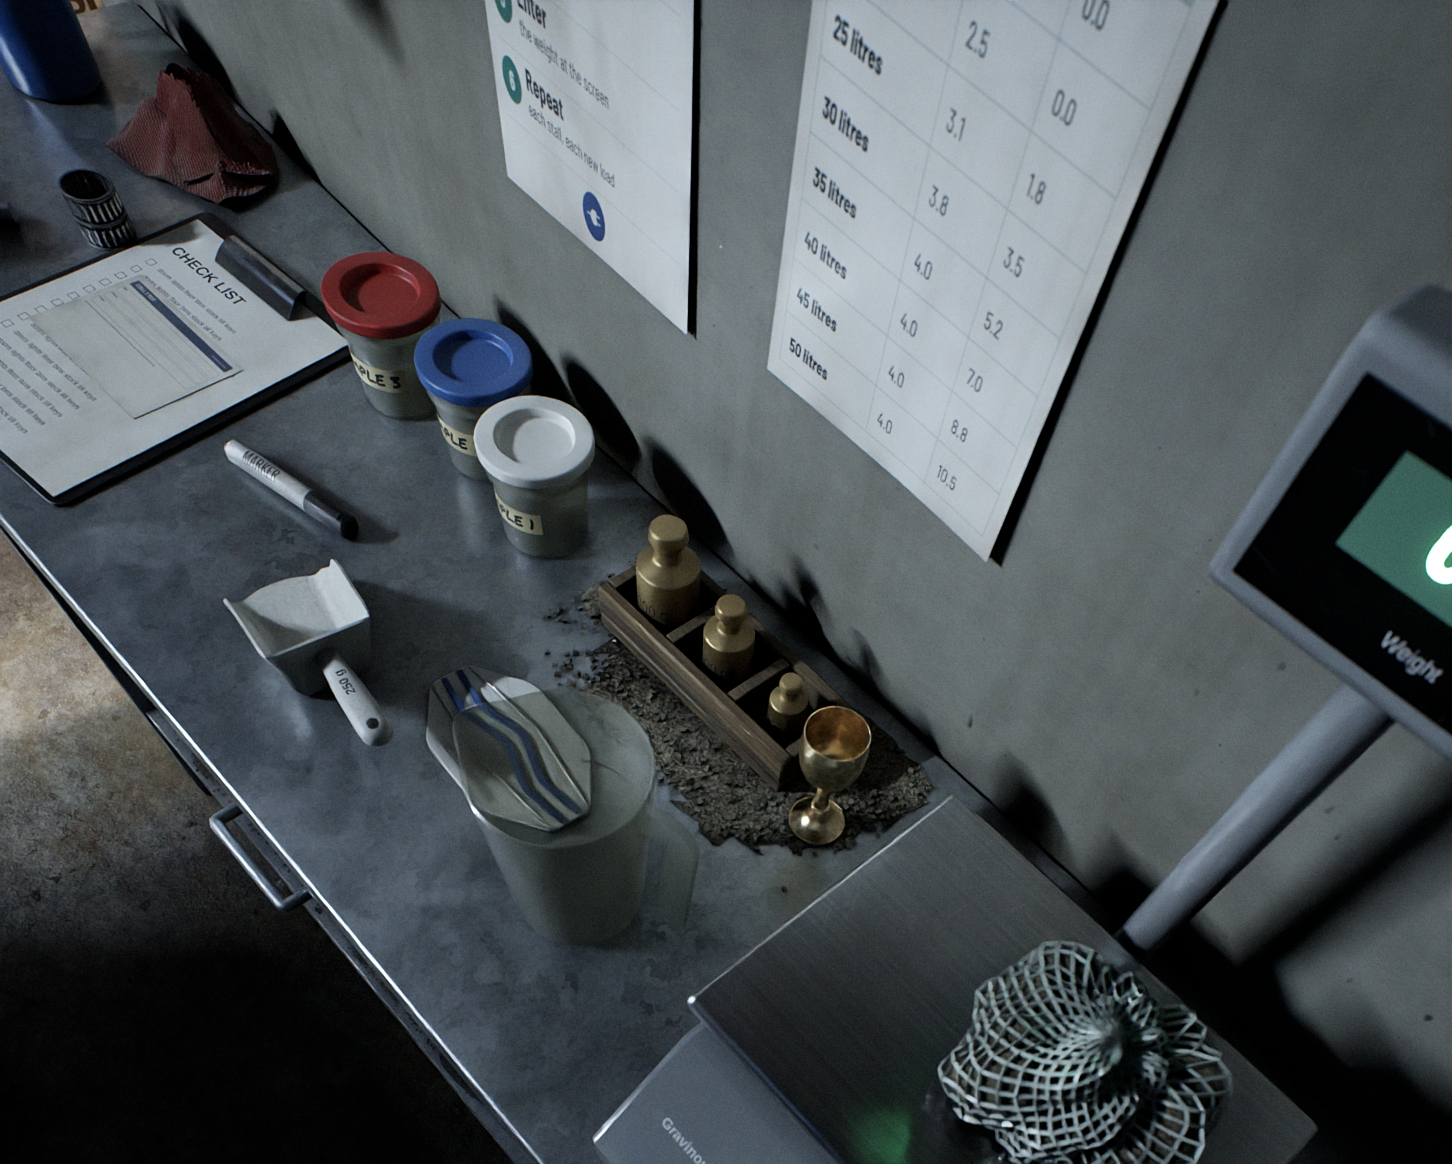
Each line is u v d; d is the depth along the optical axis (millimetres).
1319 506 349
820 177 515
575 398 814
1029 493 537
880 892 558
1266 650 490
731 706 687
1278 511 360
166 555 737
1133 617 536
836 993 531
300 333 836
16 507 740
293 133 908
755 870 679
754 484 707
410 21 697
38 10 870
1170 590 509
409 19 696
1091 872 689
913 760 729
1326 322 392
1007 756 681
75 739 1686
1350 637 368
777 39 495
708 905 665
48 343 801
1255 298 404
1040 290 463
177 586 727
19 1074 1455
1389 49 339
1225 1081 532
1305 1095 652
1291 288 394
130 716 1714
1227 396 433
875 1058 518
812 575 720
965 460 549
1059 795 666
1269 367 415
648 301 676
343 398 819
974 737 695
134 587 723
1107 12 386
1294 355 406
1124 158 407
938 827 579
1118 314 447
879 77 464
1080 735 618
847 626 726
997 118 435
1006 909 562
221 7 877
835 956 539
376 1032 1533
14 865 1584
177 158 889
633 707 721
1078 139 416
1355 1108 636
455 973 628
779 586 759
